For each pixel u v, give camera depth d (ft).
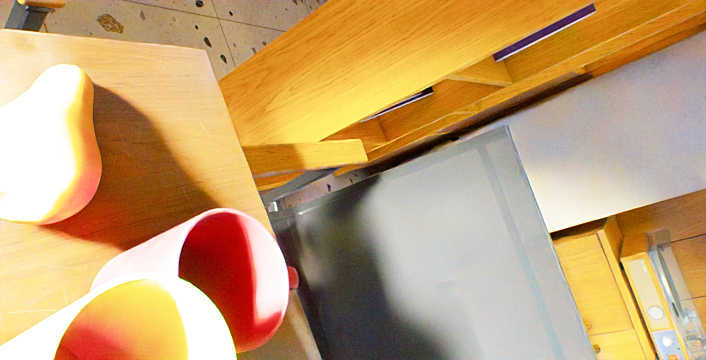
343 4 3.000
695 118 4.613
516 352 2.765
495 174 2.780
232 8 5.631
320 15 3.103
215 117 1.412
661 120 4.766
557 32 3.769
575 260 5.939
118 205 1.080
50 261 0.929
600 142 5.091
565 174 5.326
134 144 1.165
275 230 2.937
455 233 2.872
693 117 4.620
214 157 1.357
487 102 4.969
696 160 4.657
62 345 0.888
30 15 1.468
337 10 3.030
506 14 2.490
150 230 1.123
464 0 2.596
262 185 4.706
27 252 0.903
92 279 0.981
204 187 1.293
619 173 5.036
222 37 5.318
